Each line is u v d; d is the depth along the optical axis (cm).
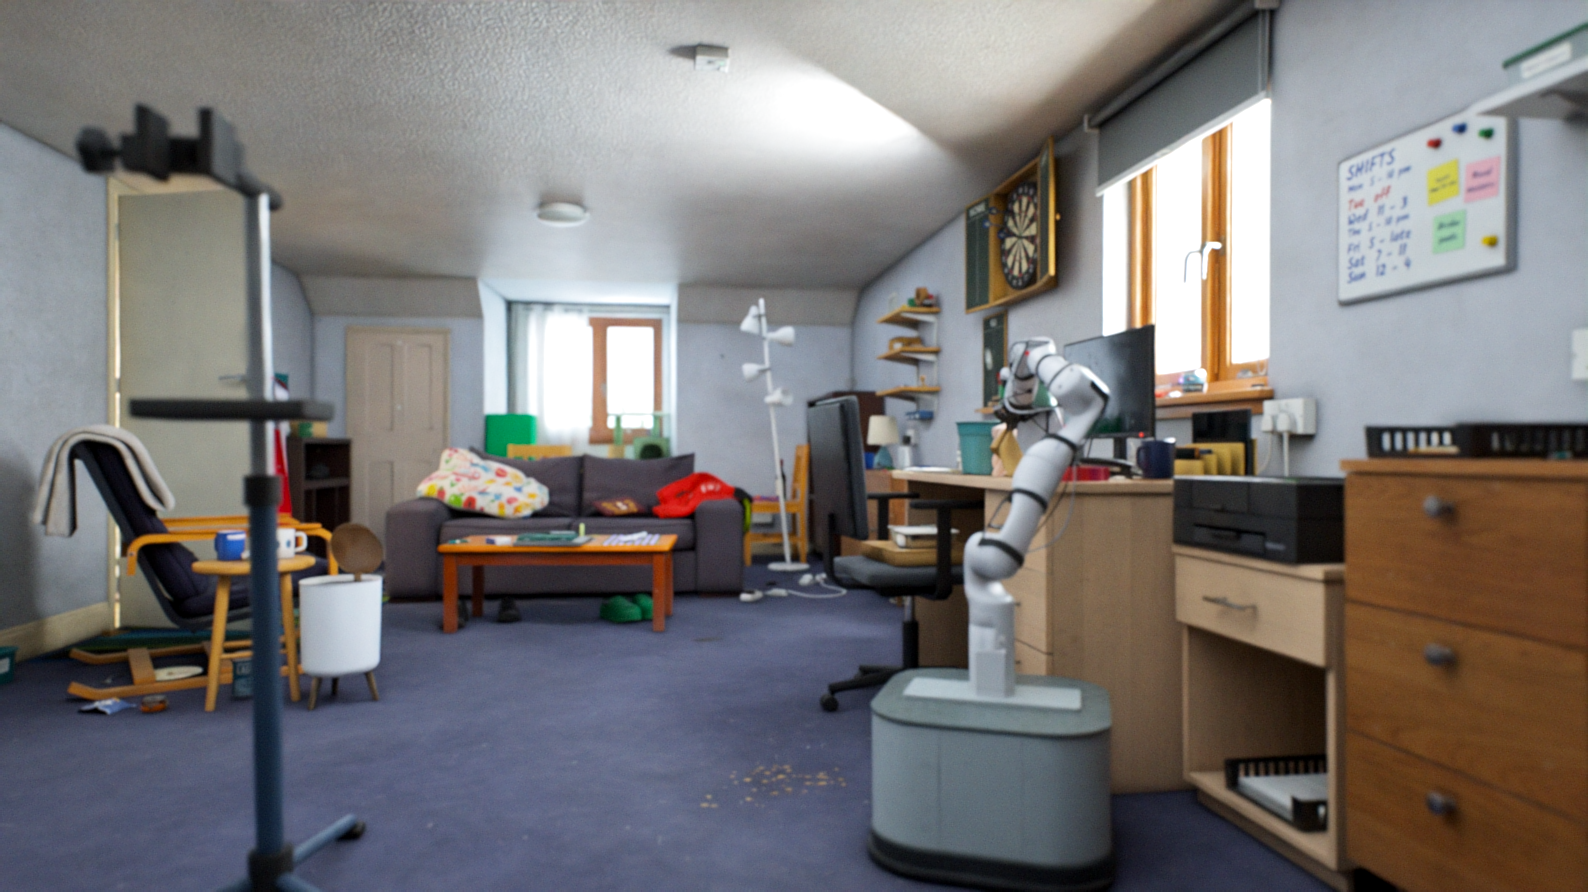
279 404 139.1
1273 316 250.0
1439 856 150.4
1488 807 141.8
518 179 432.2
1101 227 343.4
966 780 177.0
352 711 296.7
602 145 383.9
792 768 242.8
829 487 296.0
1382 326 213.5
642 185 441.4
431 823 207.6
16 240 370.1
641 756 252.4
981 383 465.0
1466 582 145.2
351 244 569.6
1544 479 132.9
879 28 277.8
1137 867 186.0
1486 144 186.2
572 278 679.6
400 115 350.6
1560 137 173.0
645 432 861.5
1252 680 222.7
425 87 323.5
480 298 694.4
